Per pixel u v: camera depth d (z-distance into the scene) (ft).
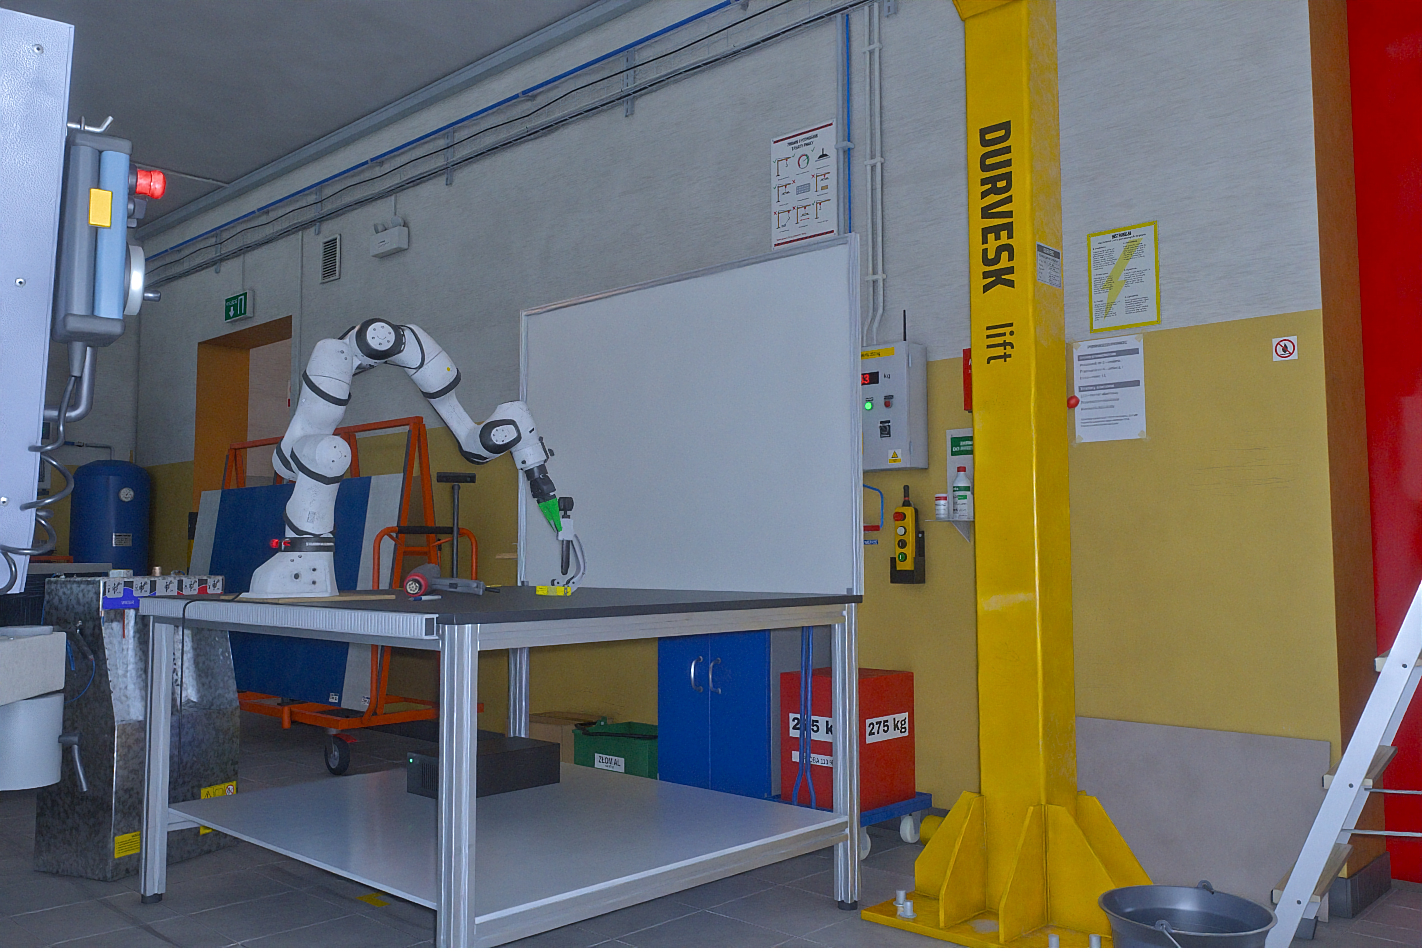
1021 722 9.311
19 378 3.270
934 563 12.304
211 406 25.575
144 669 11.591
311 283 22.022
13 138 3.131
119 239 3.223
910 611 12.477
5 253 3.181
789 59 14.080
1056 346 9.703
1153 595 10.684
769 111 14.258
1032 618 9.294
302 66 18.464
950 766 12.041
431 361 9.769
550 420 12.988
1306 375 9.886
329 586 9.137
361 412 20.512
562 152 17.006
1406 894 10.081
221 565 19.723
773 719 12.248
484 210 18.276
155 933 9.142
